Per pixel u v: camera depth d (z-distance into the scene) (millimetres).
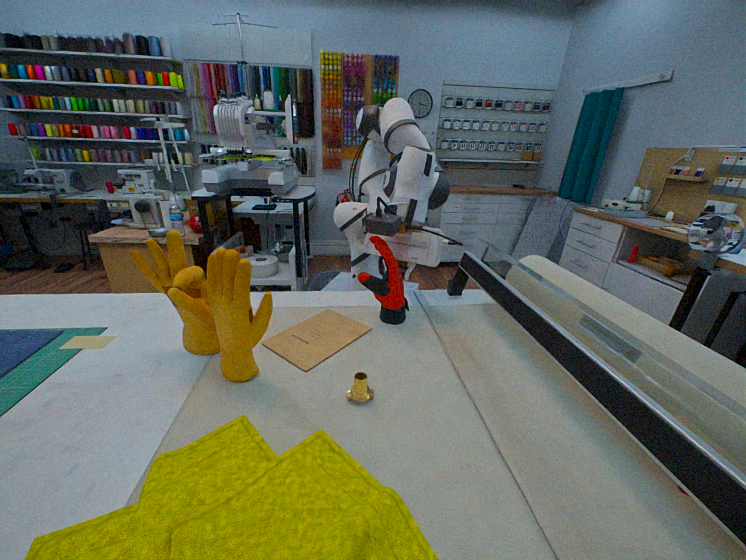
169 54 2950
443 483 429
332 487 415
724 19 2047
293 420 517
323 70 3227
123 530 362
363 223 1169
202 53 3143
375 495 401
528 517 392
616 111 2708
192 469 427
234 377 590
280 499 394
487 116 3610
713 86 2109
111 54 2898
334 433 496
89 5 2938
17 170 3414
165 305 857
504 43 3358
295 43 3179
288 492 402
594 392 441
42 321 766
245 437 480
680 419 445
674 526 388
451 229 3603
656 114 2483
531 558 353
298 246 2198
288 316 821
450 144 3694
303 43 3185
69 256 3770
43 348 666
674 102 2351
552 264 808
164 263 605
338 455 457
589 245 2466
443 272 3672
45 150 3159
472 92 3499
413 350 703
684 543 372
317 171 3695
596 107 2951
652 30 2508
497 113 3607
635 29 2648
